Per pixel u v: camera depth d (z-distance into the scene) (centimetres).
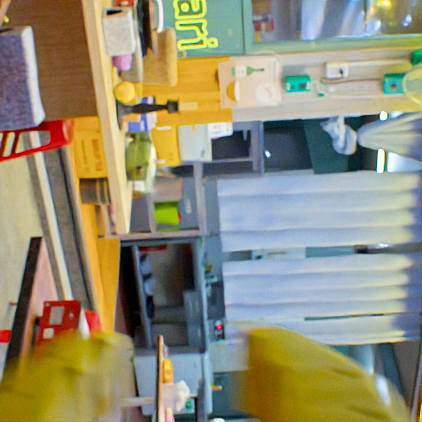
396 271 584.0
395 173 534.5
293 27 776.6
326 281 586.7
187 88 481.1
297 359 10.1
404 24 628.3
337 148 522.3
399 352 728.3
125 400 545.9
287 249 952.4
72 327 165.5
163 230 596.5
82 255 550.6
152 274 908.8
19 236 475.0
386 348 760.7
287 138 840.9
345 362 10.0
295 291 592.7
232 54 469.2
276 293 593.5
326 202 546.2
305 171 798.4
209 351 1047.5
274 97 483.6
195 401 749.6
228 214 552.7
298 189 539.4
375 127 512.2
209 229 837.1
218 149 833.1
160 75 369.8
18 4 309.9
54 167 513.1
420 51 464.6
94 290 568.9
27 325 162.4
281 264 578.3
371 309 602.9
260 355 10.4
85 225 545.5
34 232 514.3
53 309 169.9
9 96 132.0
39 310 173.6
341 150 520.8
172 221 597.7
